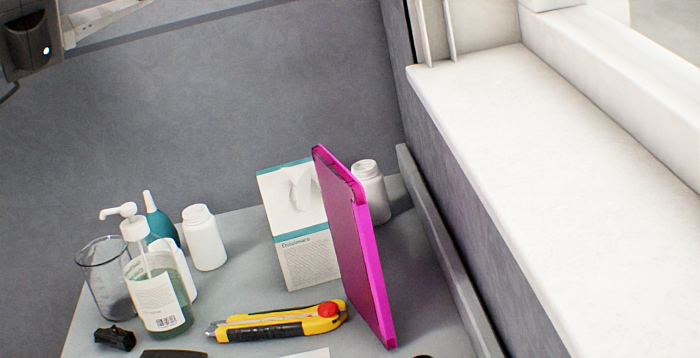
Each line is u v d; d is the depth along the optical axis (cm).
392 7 102.2
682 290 45.3
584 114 71.8
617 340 42.7
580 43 74.7
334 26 116.9
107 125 118.8
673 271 47.2
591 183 59.7
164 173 123.3
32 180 120.8
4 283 128.0
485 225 71.2
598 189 58.7
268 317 90.8
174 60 115.9
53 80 114.5
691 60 373.5
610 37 74.7
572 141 67.1
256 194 126.9
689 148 55.0
